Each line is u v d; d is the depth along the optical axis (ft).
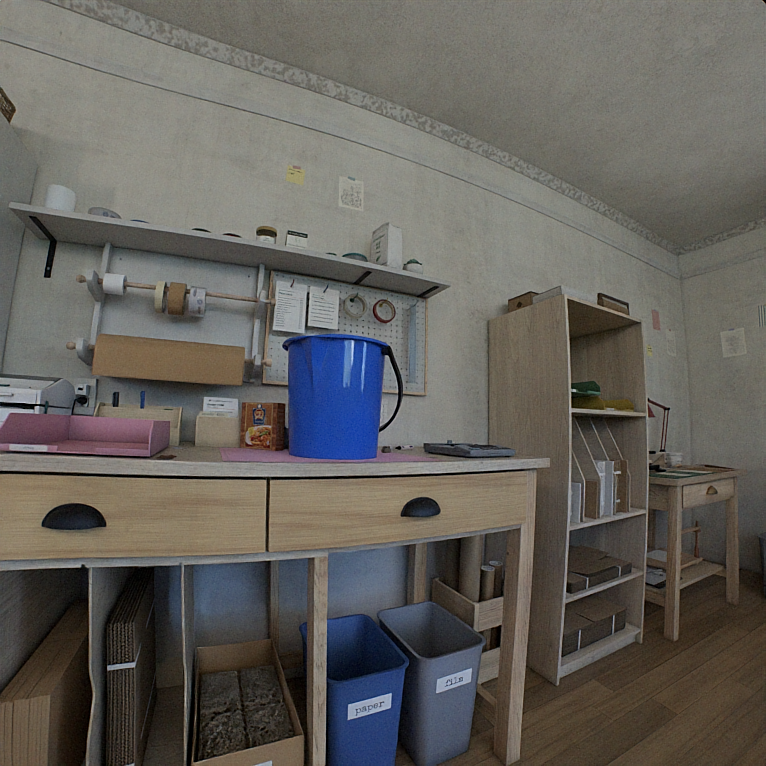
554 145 5.929
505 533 5.115
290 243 4.233
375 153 5.266
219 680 2.999
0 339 3.150
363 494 2.507
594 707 3.602
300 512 2.322
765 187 6.338
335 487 2.431
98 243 3.611
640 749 3.051
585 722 3.396
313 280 4.640
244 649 3.432
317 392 2.657
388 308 5.047
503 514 2.995
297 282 4.553
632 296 7.815
